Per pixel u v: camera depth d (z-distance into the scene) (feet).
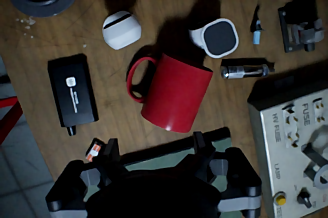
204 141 0.907
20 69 1.573
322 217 2.258
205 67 1.655
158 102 1.511
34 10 1.318
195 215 0.468
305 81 1.868
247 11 1.677
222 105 1.824
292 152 1.792
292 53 1.797
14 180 4.874
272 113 1.689
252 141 1.933
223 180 1.914
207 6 1.635
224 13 1.661
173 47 1.674
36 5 1.236
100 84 1.670
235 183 0.677
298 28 1.594
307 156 1.740
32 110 1.650
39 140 1.707
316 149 1.818
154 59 1.591
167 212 0.447
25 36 1.527
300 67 1.833
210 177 0.809
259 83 1.820
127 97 1.717
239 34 1.710
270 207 1.970
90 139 1.755
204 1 1.624
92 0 1.531
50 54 1.577
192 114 1.551
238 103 1.837
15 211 5.049
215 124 1.854
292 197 1.901
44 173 4.923
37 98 1.635
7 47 1.526
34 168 4.869
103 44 1.608
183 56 1.698
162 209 0.452
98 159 0.814
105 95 1.693
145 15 1.598
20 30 1.513
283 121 1.710
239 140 1.915
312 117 1.743
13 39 1.520
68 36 1.566
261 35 1.732
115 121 1.747
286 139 1.739
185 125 1.551
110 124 1.748
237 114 1.858
